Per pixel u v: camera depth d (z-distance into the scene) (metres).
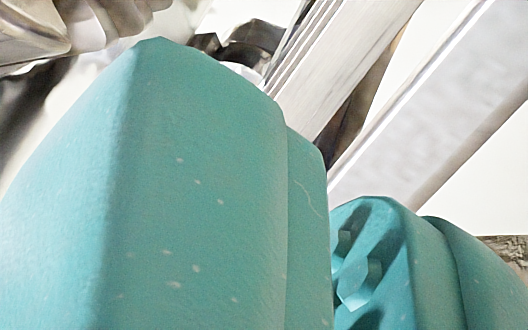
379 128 0.093
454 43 0.085
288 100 0.123
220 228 0.052
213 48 0.179
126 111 0.058
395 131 0.092
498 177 0.209
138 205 0.051
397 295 0.061
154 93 0.058
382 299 0.062
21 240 0.059
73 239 0.053
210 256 0.050
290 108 0.123
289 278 0.054
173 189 0.053
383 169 0.096
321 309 0.054
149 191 0.052
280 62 0.148
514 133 0.201
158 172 0.053
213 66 0.062
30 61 0.137
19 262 0.057
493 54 0.084
